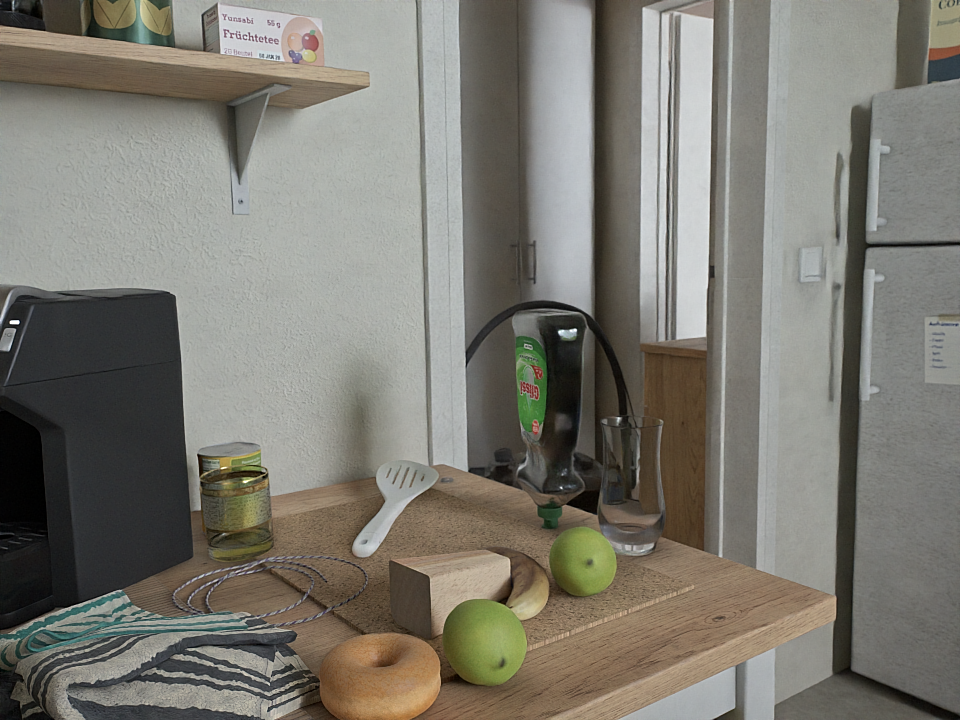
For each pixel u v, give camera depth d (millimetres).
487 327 2839
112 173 1104
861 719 2022
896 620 2053
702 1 3226
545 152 3370
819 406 2087
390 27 1316
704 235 3619
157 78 1016
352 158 1299
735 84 1904
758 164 1874
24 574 821
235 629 721
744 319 1938
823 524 2144
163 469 948
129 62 931
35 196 1055
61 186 1071
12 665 627
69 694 593
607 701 677
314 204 1269
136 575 916
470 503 1178
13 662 624
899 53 2146
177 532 968
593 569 821
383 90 1319
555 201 3423
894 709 2064
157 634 651
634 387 3541
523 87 3278
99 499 872
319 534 1061
